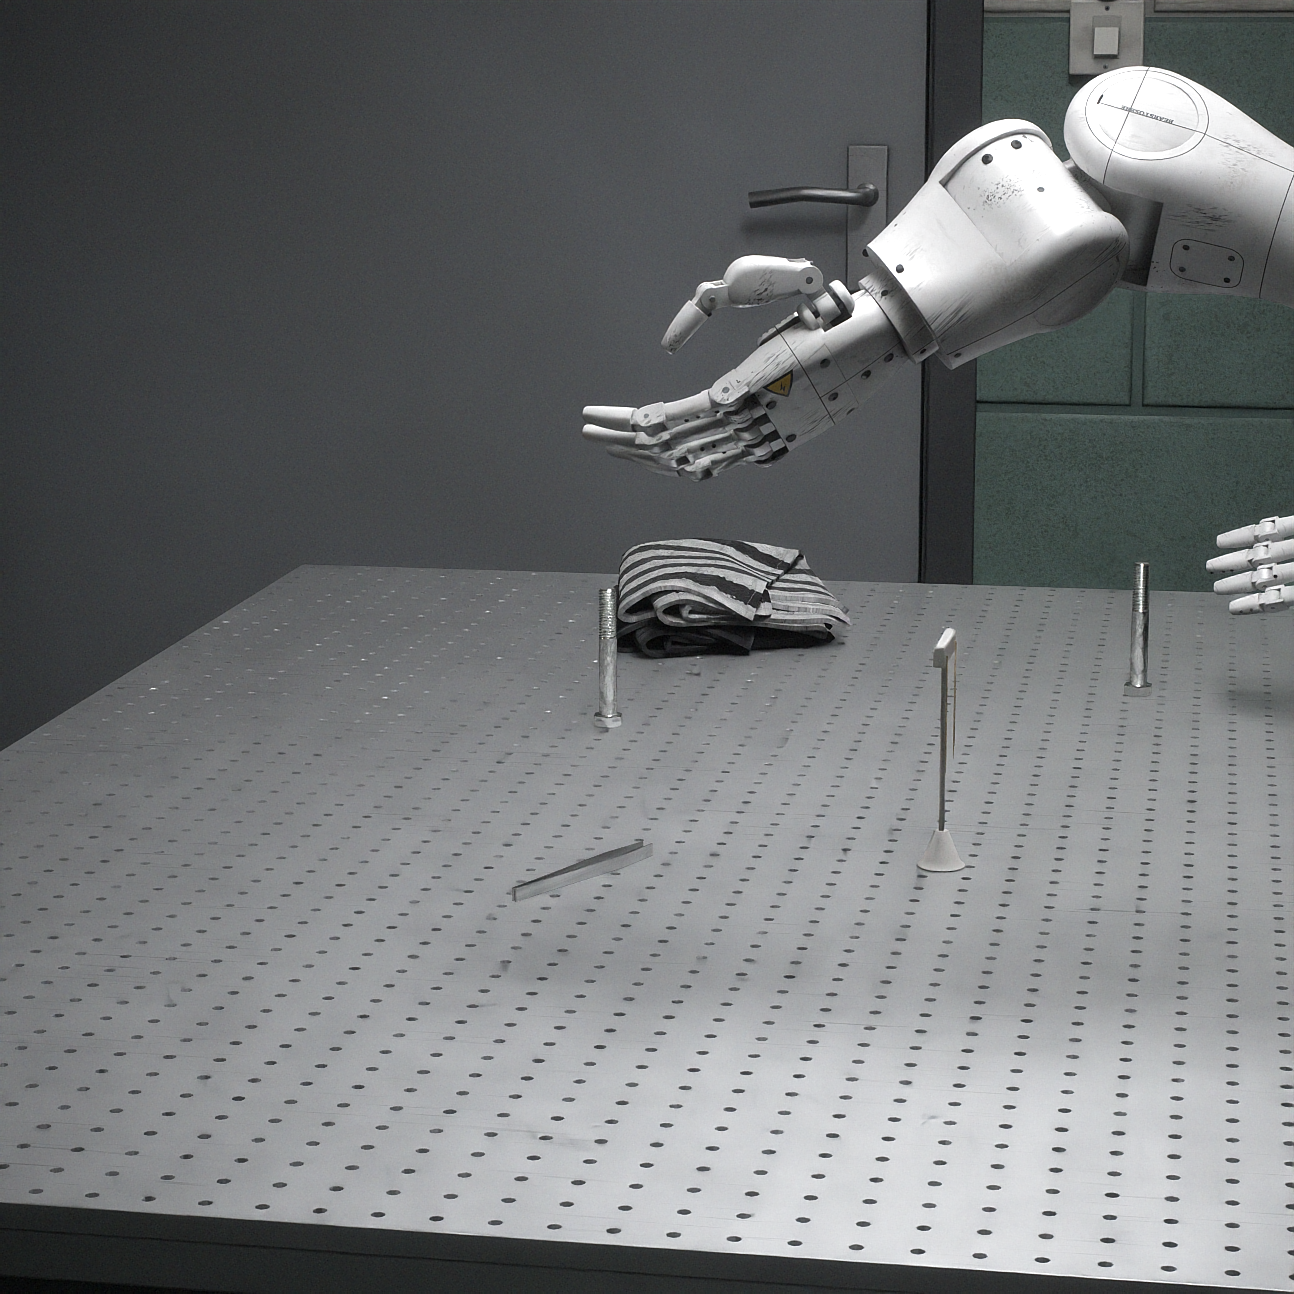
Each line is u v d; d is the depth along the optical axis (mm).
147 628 3508
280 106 3359
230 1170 1364
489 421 3387
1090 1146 1389
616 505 3380
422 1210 1318
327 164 3362
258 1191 1340
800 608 2435
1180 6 3166
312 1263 1310
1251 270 1659
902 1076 1480
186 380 3441
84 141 3407
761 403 1655
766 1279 1274
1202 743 2131
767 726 2183
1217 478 3255
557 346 3356
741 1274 1276
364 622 2546
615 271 3328
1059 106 3208
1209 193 1637
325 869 1831
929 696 2275
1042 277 1630
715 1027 1550
